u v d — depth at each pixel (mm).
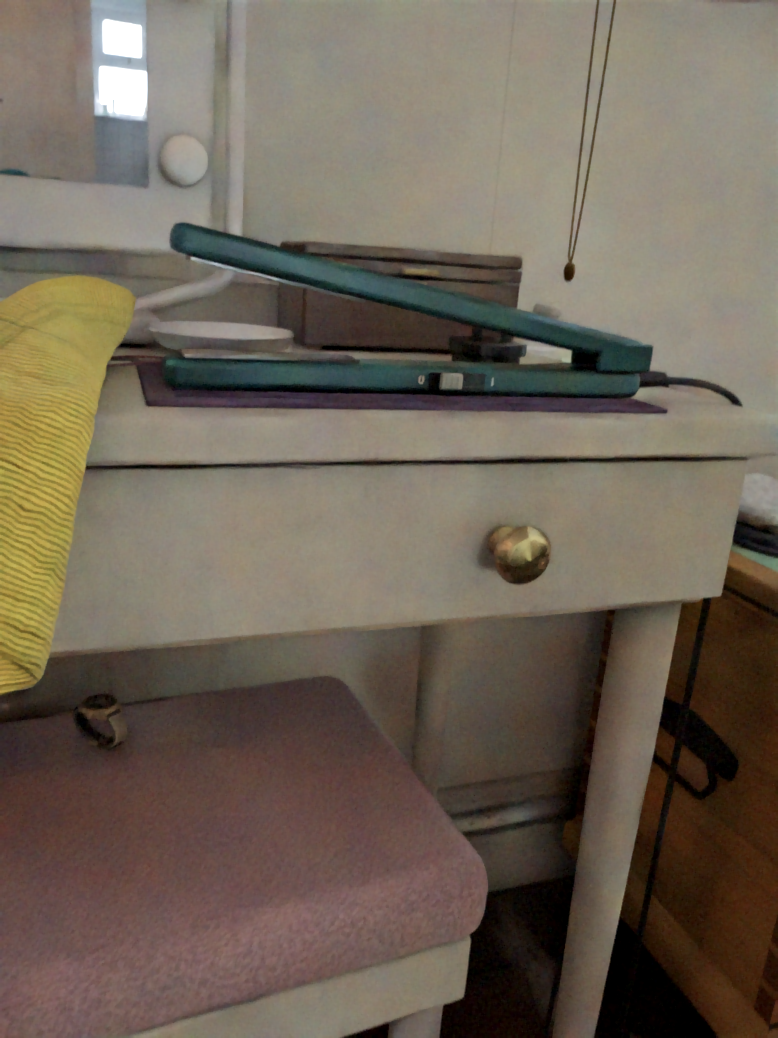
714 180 980
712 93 945
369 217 861
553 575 517
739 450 518
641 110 924
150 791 614
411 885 548
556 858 1201
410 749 1084
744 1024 852
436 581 491
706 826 909
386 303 467
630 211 956
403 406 458
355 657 1015
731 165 981
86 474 407
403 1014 584
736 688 859
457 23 832
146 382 469
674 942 950
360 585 475
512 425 460
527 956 1078
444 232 892
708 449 510
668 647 602
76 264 785
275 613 463
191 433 403
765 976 837
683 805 943
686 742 931
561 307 964
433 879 554
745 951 862
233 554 444
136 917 500
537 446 469
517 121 882
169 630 445
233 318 807
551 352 939
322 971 530
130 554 426
